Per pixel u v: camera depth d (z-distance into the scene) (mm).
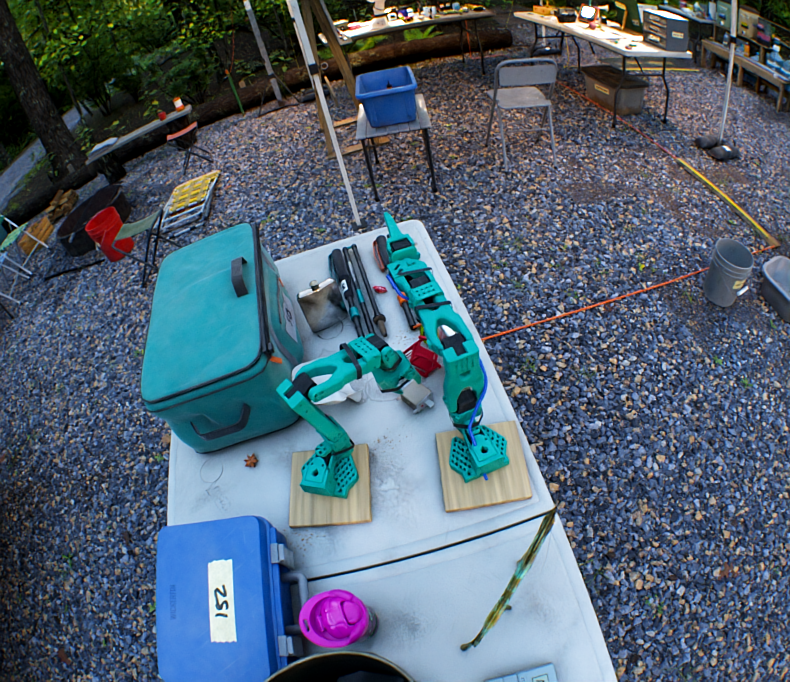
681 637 950
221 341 783
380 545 711
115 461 1858
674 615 1006
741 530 1096
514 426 783
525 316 1902
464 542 701
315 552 723
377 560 695
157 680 1166
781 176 2237
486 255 2210
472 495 719
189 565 614
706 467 1282
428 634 598
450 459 752
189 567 611
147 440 1893
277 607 580
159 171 4207
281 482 824
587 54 4331
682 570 1095
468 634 585
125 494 1727
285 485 819
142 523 1625
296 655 547
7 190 7728
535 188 2515
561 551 635
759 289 1691
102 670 1189
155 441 1883
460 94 3754
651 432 1433
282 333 899
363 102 2246
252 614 550
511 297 2000
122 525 1628
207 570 604
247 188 3273
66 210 4304
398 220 2553
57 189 4787
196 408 764
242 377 742
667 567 1120
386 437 843
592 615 554
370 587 666
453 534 698
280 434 895
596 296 1899
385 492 772
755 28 2792
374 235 1256
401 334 999
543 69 2093
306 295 963
